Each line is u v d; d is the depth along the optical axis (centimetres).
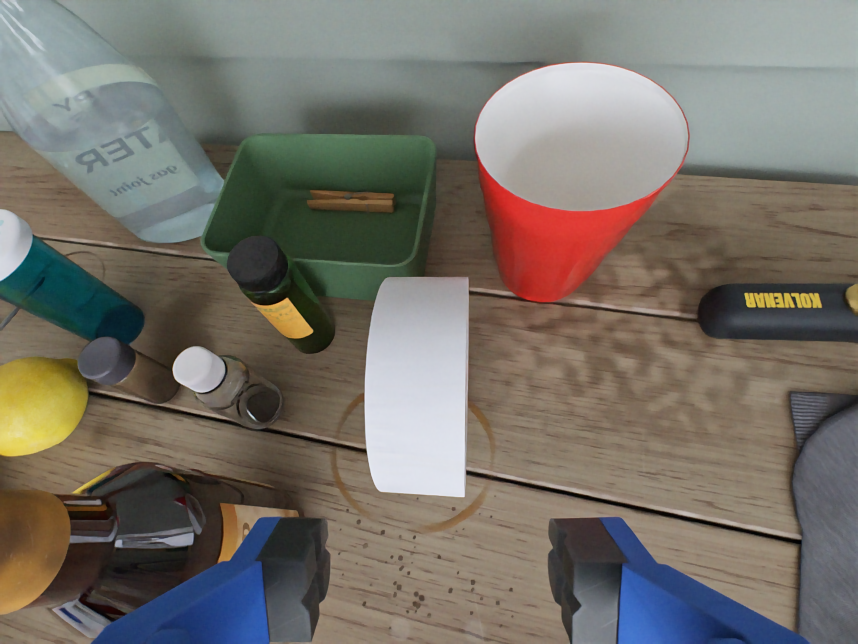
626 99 23.1
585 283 30.9
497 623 23.6
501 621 23.7
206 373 22.5
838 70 27.1
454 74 32.8
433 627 24.0
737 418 26.1
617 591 7.9
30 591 11.5
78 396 29.8
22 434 27.0
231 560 8.1
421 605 24.4
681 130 20.7
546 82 23.7
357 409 29.5
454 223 34.5
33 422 27.3
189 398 31.5
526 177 28.8
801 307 24.9
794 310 25.0
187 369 22.6
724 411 26.4
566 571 8.3
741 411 26.3
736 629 6.1
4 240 24.3
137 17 33.4
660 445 26.1
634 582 7.5
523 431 27.5
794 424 25.3
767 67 27.8
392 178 34.2
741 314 25.4
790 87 28.5
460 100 34.5
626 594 7.7
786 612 22.2
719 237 31.0
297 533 8.9
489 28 28.6
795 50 25.9
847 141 30.6
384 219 35.2
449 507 26.3
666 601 7.0
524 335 30.0
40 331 35.7
